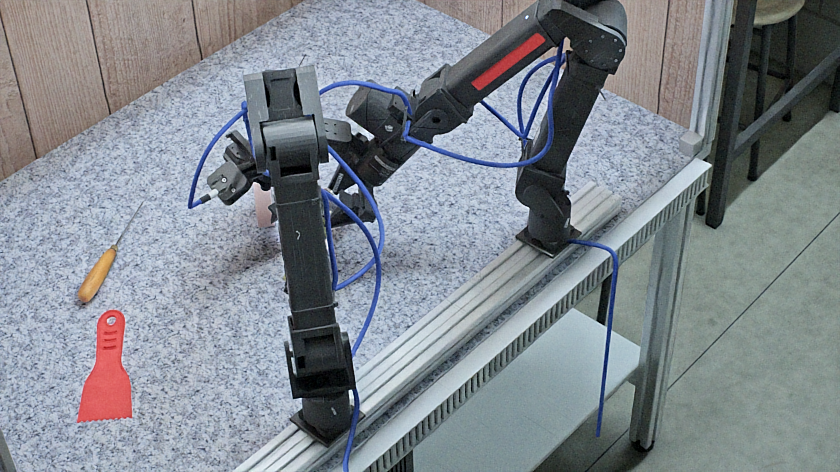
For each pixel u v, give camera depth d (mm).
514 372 2549
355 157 1911
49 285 1972
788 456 2676
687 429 2736
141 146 2211
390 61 2373
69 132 2223
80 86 2196
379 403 1759
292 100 1598
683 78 2163
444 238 2030
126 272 1989
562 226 1936
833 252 3115
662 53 2165
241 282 1969
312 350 1646
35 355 1868
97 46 2185
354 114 1836
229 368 1845
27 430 1767
